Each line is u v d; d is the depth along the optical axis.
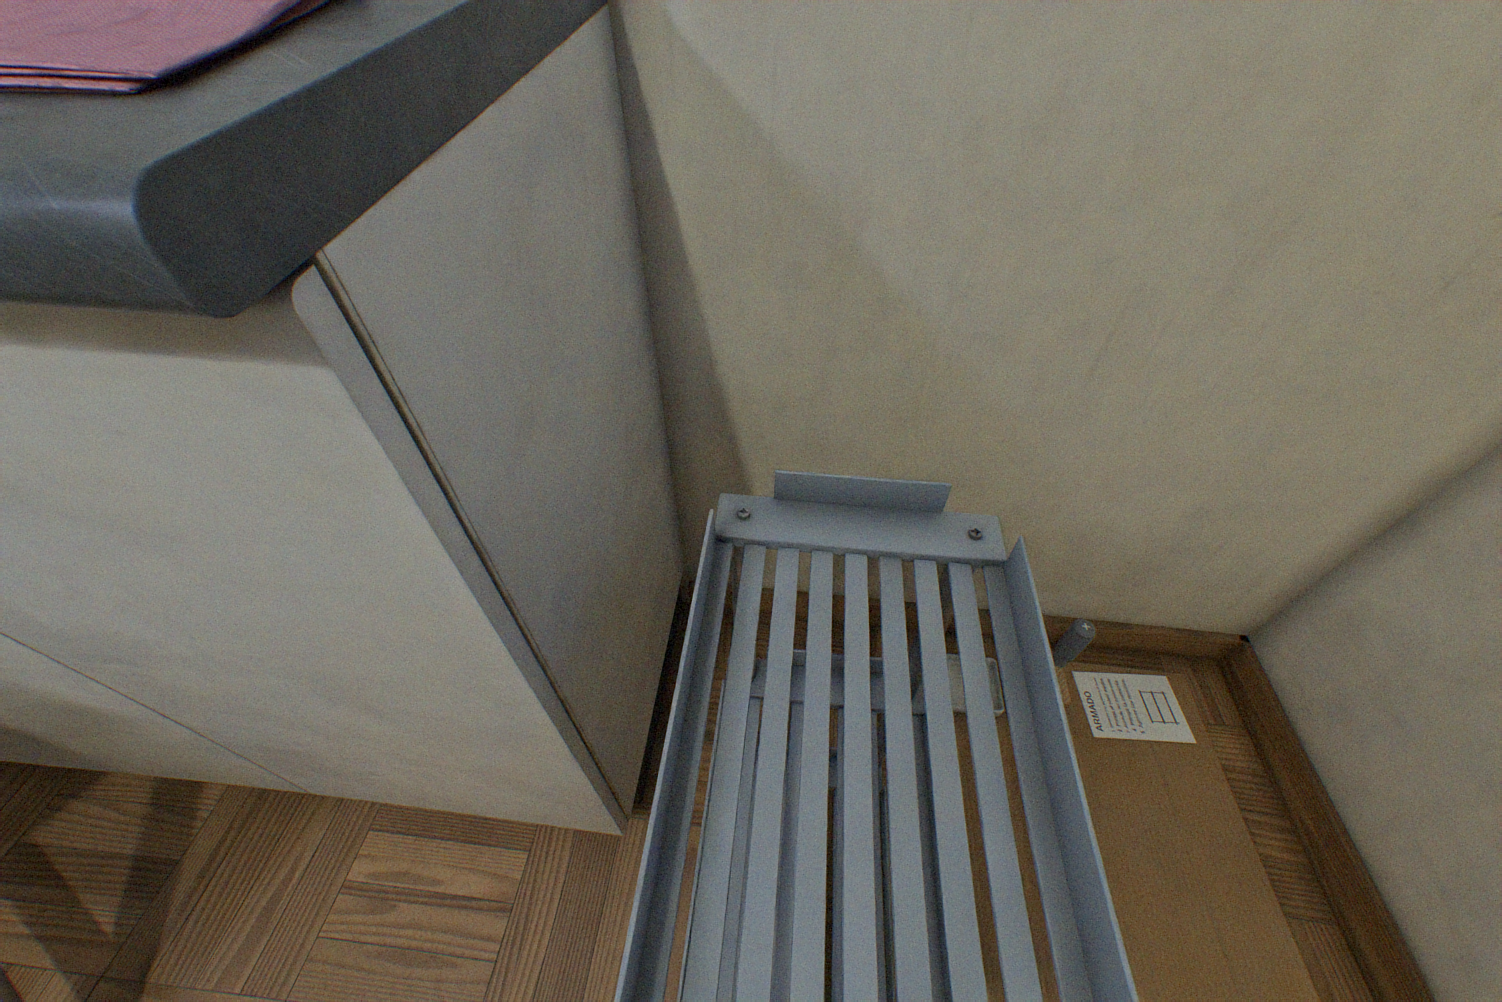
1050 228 0.549
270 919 0.809
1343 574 0.816
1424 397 0.630
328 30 0.252
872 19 0.456
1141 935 0.772
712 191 0.563
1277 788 0.881
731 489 0.868
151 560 0.356
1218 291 0.573
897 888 0.302
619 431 0.588
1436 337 0.583
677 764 0.343
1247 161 0.495
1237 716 0.955
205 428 0.259
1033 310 0.609
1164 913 0.787
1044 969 0.751
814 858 0.311
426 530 0.296
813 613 0.405
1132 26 0.442
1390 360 0.604
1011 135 0.499
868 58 0.473
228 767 0.726
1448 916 0.678
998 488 0.799
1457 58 0.438
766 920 0.295
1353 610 0.800
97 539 0.344
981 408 0.707
